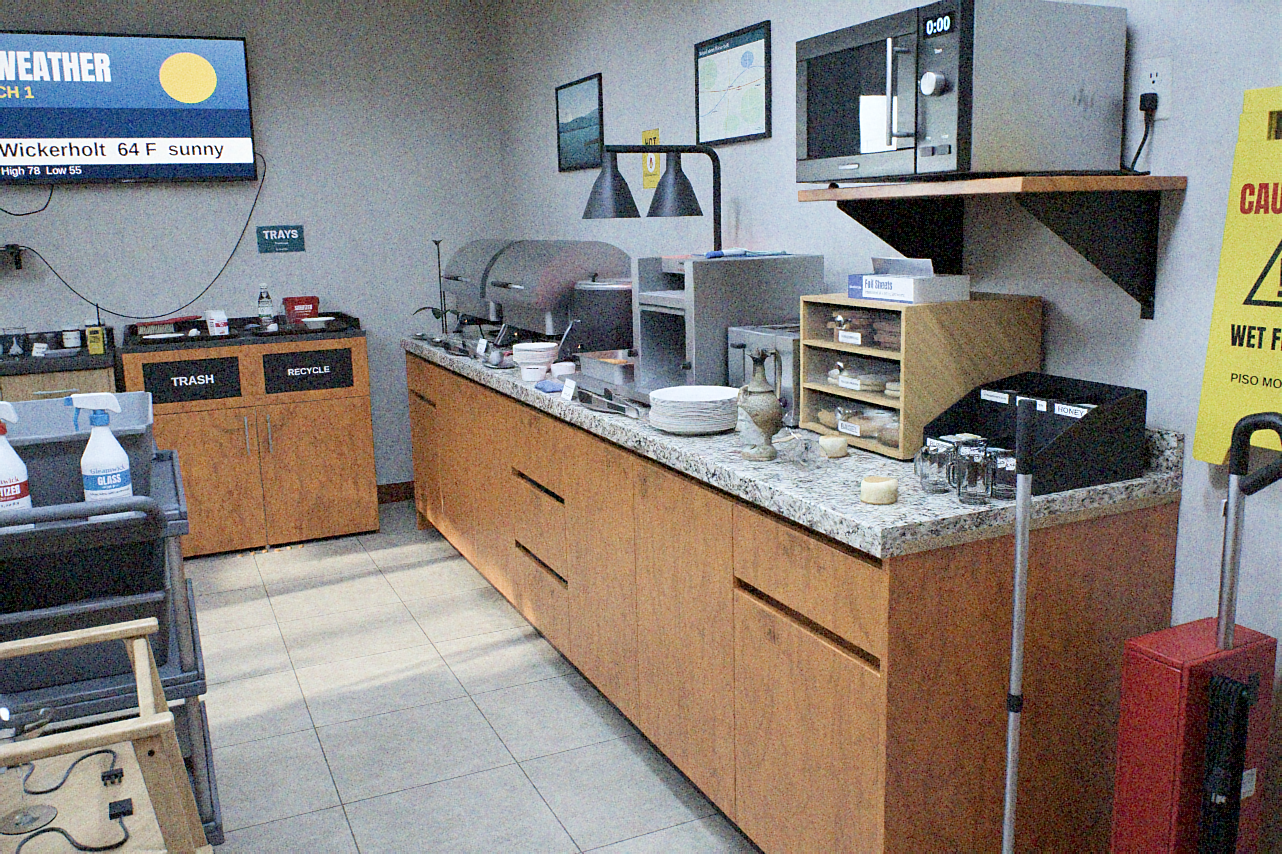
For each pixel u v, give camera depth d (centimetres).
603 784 269.4
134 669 190.2
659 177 383.8
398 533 494.0
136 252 482.3
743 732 224.0
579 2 434.5
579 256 374.2
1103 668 197.7
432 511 468.2
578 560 305.1
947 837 187.4
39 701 203.8
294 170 505.3
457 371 397.2
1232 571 167.9
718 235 329.2
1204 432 186.6
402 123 522.8
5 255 460.7
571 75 450.1
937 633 178.9
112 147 464.4
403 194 528.3
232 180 487.0
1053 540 187.0
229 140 483.7
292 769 280.7
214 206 493.0
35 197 462.1
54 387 438.7
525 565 351.8
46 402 251.4
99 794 172.4
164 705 193.5
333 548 473.6
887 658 175.1
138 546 260.3
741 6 322.4
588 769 277.0
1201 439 187.2
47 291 469.6
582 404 288.4
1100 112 195.6
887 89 192.0
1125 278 197.6
